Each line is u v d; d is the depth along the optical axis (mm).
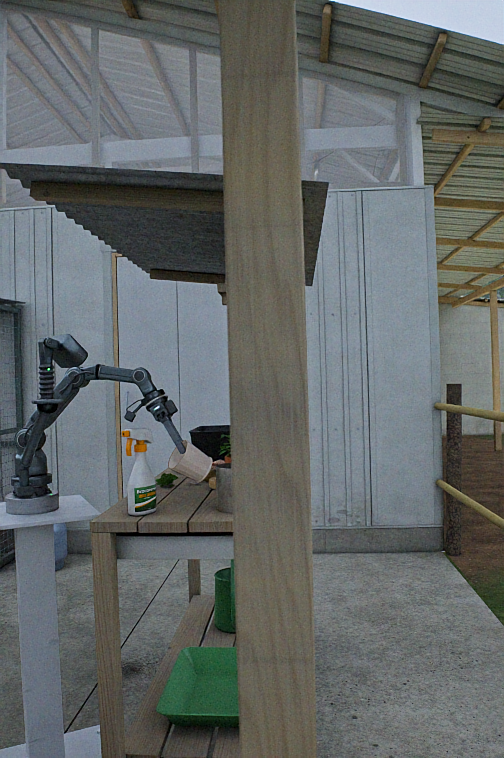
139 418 4130
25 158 4245
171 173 1346
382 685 2241
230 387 598
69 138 6934
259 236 595
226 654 1974
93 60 4164
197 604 2573
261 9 596
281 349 593
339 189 4018
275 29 595
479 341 11457
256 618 595
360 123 5027
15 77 5455
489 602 3026
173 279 2710
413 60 3861
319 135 4086
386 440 3996
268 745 593
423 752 1812
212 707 1730
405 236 3990
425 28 3486
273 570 593
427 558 3817
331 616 2934
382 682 2264
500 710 2024
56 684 1654
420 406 3980
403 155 4000
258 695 594
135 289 4134
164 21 4306
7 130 6272
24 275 4189
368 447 3998
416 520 3980
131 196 1461
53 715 1648
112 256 4142
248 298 596
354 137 4068
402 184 4000
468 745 1834
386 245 3999
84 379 1651
